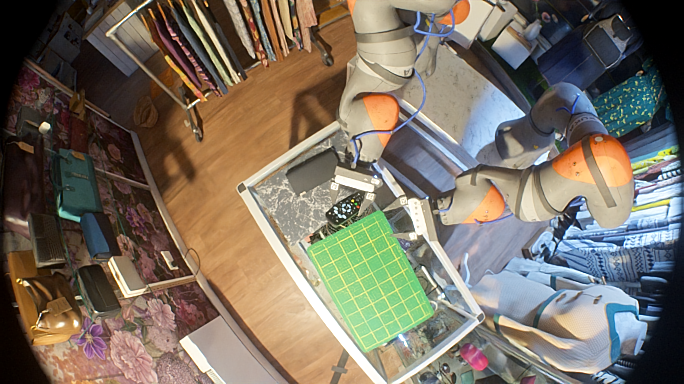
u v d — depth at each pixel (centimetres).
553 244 154.5
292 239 85.1
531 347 57.6
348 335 81.4
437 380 76.0
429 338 107.7
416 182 181.1
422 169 182.8
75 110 93.8
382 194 179.4
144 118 189.7
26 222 32.7
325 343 160.3
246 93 194.7
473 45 199.2
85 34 113.9
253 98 193.6
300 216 86.5
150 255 124.2
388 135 65.5
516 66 182.0
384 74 47.6
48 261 34.2
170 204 177.7
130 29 157.5
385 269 83.3
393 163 183.5
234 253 171.6
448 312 113.2
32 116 44.5
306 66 199.2
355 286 82.3
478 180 61.1
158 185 180.6
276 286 167.7
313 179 87.6
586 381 56.9
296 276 83.0
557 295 63.1
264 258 171.2
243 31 123.6
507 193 50.4
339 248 84.6
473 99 93.3
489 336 73.0
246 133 187.9
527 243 170.3
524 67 187.9
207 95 178.4
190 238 173.1
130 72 201.4
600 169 26.9
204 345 104.4
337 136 91.7
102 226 71.8
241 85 196.3
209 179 181.3
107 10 118.2
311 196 87.8
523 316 71.7
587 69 106.2
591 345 33.1
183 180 181.3
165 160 184.5
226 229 174.6
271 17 126.3
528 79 185.2
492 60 189.5
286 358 157.7
